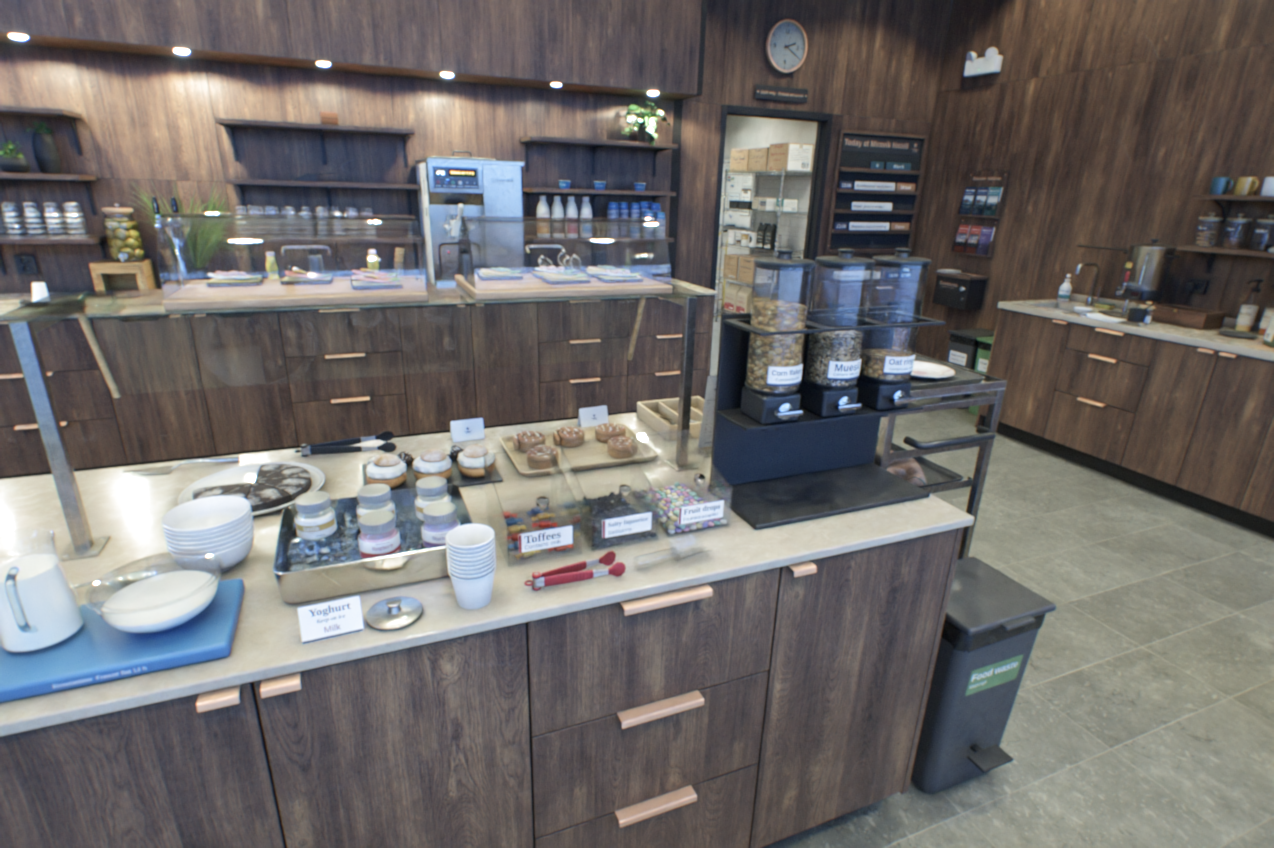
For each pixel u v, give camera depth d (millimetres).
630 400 4523
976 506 1966
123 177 3688
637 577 1194
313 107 3921
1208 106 3850
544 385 4249
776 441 1560
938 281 5528
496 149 4379
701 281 5266
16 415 3243
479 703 1123
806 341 1501
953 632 1664
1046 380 4300
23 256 3616
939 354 5825
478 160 3725
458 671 1087
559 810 1274
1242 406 3354
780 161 6953
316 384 3724
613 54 4128
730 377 1453
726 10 4666
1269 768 1971
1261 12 3588
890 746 1636
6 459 3284
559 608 1110
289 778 1031
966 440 1763
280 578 1062
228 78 3726
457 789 1163
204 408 3547
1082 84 4479
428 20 3697
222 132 3793
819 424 1594
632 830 1372
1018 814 1799
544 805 1255
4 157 3292
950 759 1815
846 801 1639
